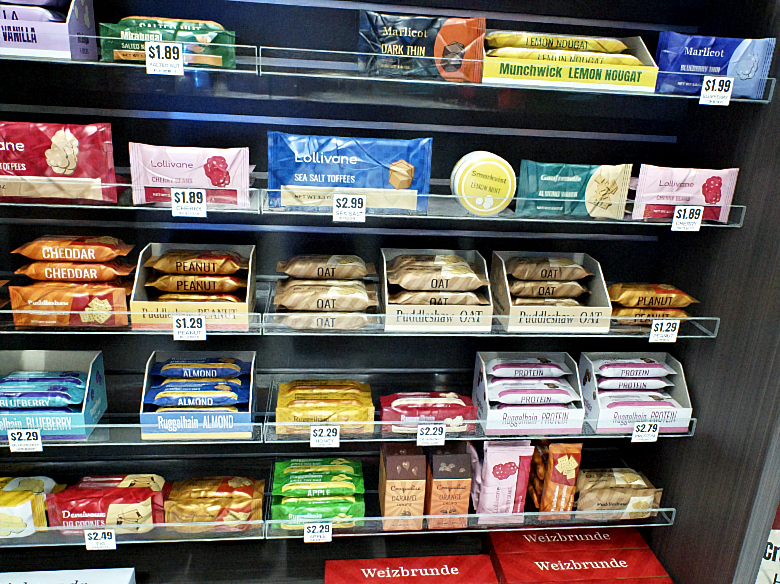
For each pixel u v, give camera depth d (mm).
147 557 1035
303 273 827
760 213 780
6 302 802
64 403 797
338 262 834
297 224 927
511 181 763
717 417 857
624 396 918
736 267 823
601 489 949
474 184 760
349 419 844
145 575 998
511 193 768
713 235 872
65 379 835
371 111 888
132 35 668
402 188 753
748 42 744
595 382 902
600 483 963
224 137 877
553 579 935
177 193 716
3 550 1032
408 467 887
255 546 1072
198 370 848
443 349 1019
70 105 842
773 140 760
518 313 823
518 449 897
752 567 818
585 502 947
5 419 789
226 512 868
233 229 928
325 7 839
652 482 1019
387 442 942
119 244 790
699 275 902
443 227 954
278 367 997
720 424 851
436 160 920
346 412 843
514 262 878
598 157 947
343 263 833
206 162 718
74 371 856
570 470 910
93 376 834
